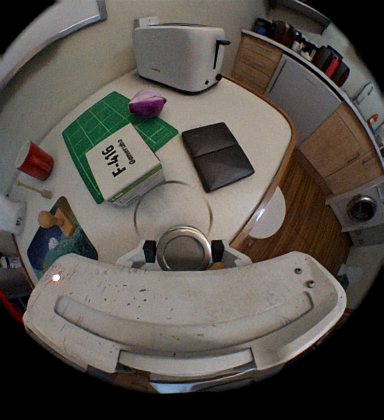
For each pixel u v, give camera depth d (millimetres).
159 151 254
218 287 56
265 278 55
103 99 323
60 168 244
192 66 230
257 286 51
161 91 326
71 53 171
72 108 324
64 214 194
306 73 422
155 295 52
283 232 858
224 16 328
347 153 489
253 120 290
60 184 230
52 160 244
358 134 313
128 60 344
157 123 277
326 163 750
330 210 886
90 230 200
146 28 170
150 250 104
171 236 105
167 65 251
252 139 268
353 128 339
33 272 140
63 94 258
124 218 211
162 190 228
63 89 245
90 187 226
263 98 321
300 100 621
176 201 222
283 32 298
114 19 159
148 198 223
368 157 278
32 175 188
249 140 266
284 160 242
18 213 166
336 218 842
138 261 98
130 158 159
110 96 326
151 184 201
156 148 254
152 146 256
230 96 322
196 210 216
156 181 205
